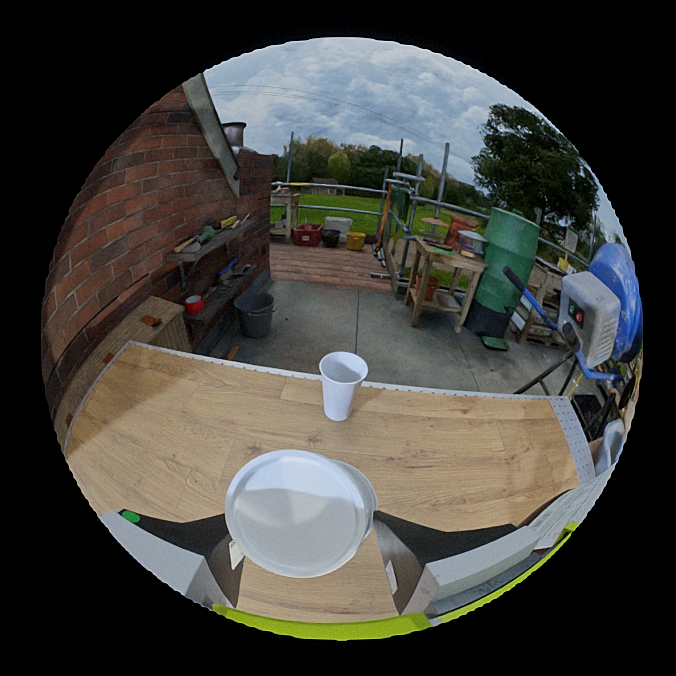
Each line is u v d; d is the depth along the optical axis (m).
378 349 1.977
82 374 0.506
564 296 0.699
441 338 2.196
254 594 0.164
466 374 1.819
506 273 0.784
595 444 0.435
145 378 0.424
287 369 1.695
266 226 2.362
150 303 0.907
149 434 0.327
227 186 1.408
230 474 0.311
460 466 0.353
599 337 0.521
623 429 0.313
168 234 0.976
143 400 0.380
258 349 1.822
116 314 0.727
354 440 0.390
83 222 0.394
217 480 0.298
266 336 1.969
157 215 0.848
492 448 0.380
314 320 2.222
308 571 0.052
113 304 0.700
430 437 0.402
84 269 0.487
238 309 1.752
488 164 17.486
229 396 0.431
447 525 0.269
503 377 1.823
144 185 0.677
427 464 0.358
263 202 2.117
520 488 0.304
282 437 0.379
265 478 0.073
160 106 0.404
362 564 0.225
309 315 2.282
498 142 17.340
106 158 0.311
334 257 3.700
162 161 0.719
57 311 0.359
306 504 0.068
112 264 0.648
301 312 2.312
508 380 1.795
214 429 0.369
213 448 0.340
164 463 0.294
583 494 0.079
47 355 0.291
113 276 0.673
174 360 0.483
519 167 15.321
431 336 2.205
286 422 0.404
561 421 0.427
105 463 0.242
